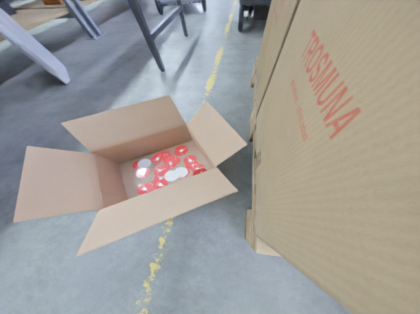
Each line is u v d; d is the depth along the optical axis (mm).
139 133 453
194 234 413
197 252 390
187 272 367
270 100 304
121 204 336
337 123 100
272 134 256
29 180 290
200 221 432
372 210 70
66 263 389
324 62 125
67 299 349
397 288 57
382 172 67
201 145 432
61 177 333
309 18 166
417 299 51
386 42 73
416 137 56
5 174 553
